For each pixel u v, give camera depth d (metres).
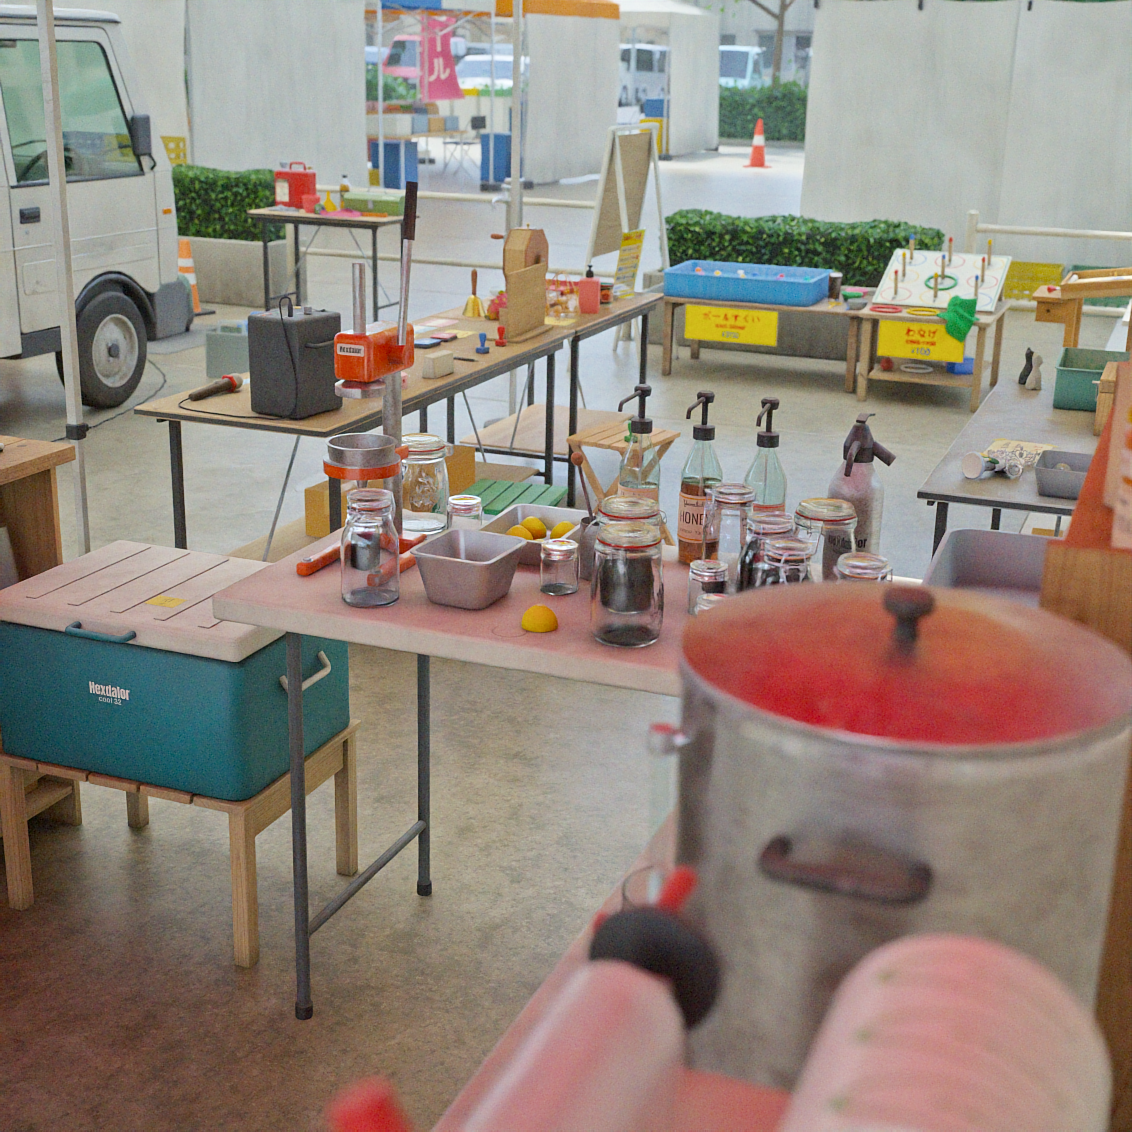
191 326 9.756
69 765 3.057
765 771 0.897
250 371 4.334
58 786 3.522
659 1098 0.684
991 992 0.610
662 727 0.983
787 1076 0.937
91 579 3.130
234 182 10.480
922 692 0.898
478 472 5.797
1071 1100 0.582
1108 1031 1.302
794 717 0.878
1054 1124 0.560
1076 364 4.981
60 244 4.224
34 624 2.995
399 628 2.520
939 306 8.040
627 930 0.756
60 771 3.057
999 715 0.879
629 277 6.659
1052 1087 0.577
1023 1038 0.591
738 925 0.937
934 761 0.852
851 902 0.889
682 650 0.973
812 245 9.140
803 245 9.200
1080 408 4.659
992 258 8.394
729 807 0.925
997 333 8.481
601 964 0.713
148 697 2.940
